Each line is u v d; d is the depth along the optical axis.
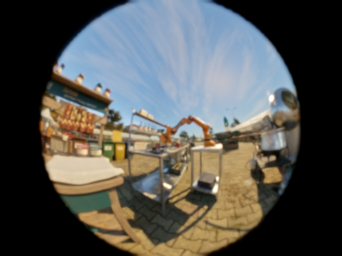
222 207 0.289
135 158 2.911
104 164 0.209
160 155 0.543
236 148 3.125
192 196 0.639
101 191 0.101
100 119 0.493
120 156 2.219
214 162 1.892
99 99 0.474
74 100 0.198
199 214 0.308
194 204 0.479
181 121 1.006
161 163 0.523
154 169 1.773
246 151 1.897
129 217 0.225
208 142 0.893
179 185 0.969
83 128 0.278
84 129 0.291
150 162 2.484
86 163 0.137
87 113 0.317
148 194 0.531
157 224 0.218
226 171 1.085
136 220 0.216
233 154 2.170
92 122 0.366
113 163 1.702
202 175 0.894
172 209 0.437
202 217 0.257
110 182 0.146
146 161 2.579
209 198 0.515
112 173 0.178
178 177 0.979
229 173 0.955
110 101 0.556
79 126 0.241
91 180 0.088
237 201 0.251
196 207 0.422
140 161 2.507
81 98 0.270
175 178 0.950
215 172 1.213
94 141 1.343
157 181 0.800
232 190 0.476
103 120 0.526
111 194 0.135
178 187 0.908
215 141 4.450
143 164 2.157
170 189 0.642
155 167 1.952
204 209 0.360
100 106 0.493
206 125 0.916
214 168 1.441
